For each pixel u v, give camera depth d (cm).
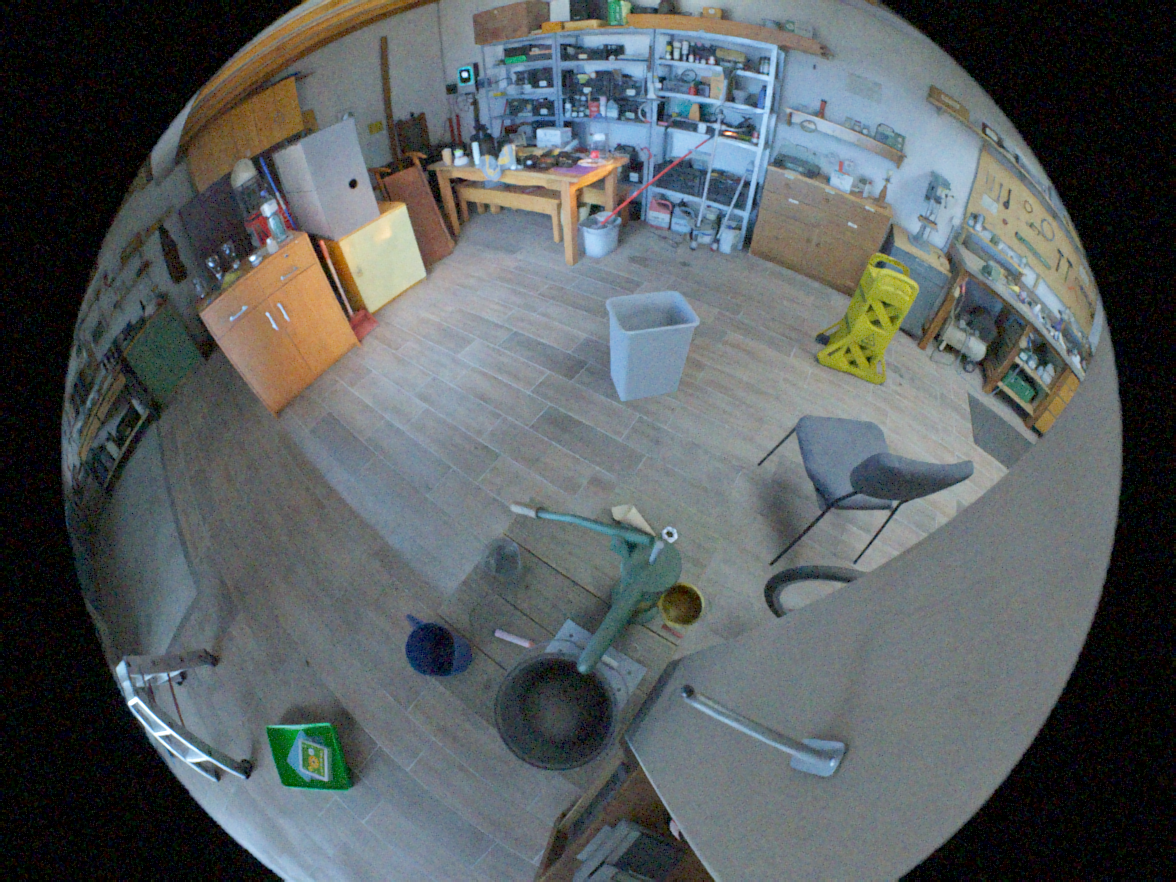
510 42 259.5
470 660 78.6
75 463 103.8
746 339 239.5
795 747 14.6
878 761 9.9
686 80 242.1
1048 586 5.7
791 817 12.0
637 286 274.6
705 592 149.1
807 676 22.3
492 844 90.0
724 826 16.4
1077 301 105.8
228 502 171.3
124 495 167.1
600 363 225.8
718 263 298.7
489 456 189.1
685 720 43.9
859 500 119.6
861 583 22.7
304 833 72.9
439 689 126.6
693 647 136.5
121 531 146.8
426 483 180.4
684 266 293.6
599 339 238.6
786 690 24.0
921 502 167.1
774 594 116.6
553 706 73.4
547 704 73.6
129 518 155.4
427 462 187.4
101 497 151.0
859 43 122.7
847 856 6.1
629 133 314.5
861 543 156.9
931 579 14.6
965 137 123.1
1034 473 8.9
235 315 151.7
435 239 303.6
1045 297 150.2
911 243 207.7
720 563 156.1
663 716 57.3
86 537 108.0
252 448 194.5
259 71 91.0
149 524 155.9
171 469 184.5
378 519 168.9
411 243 257.4
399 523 167.9
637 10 181.2
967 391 218.0
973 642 9.0
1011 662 6.0
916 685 11.1
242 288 148.3
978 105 75.9
